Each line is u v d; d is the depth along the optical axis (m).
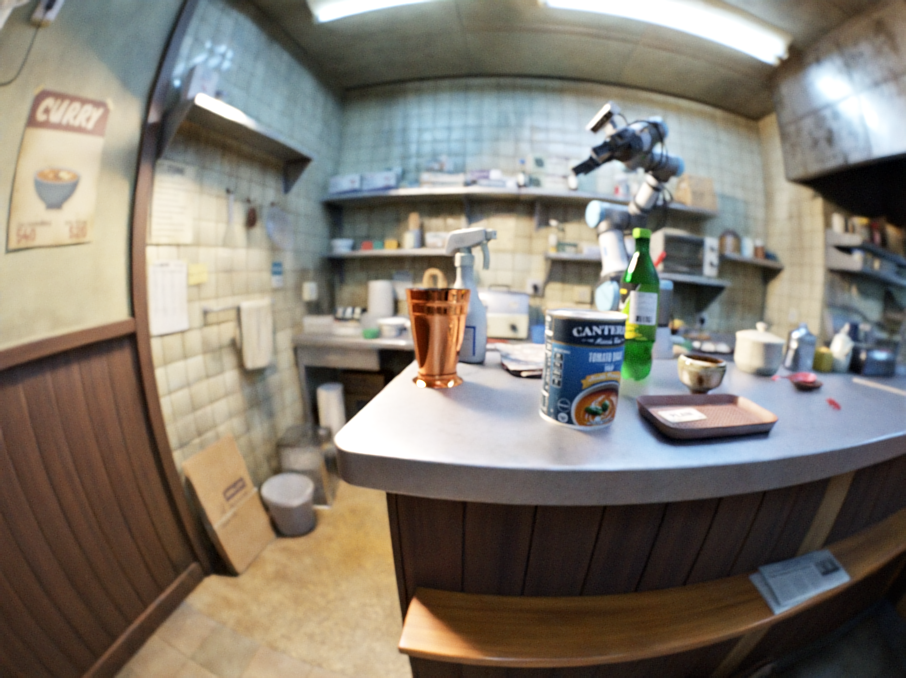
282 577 1.087
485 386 0.487
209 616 0.792
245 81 1.053
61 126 0.346
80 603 0.372
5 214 0.253
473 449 0.307
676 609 0.391
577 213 1.975
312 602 0.998
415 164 2.024
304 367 1.776
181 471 0.964
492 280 2.111
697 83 1.469
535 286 2.030
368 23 1.239
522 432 0.343
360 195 1.843
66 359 0.522
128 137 0.607
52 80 0.237
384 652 0.836
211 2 0.665
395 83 1.921
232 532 1.069
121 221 0.674
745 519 0.405
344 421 1.967
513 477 0.282
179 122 0.713
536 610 0.436
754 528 0.405
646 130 0.609
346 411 2.122
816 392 0.419
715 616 0.354
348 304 2.242
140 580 0.651
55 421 0.470
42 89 0.218
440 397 0.439
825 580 0.308
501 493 0.286
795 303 1.564
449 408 0.403
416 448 0.306
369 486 0.300
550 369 0.364
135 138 0.636
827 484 0.376
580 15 1.134
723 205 1.829
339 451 0.302
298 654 0.761
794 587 0.332
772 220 1.725
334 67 1.625
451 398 0.436
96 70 0.375
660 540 0.425
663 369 0.586
